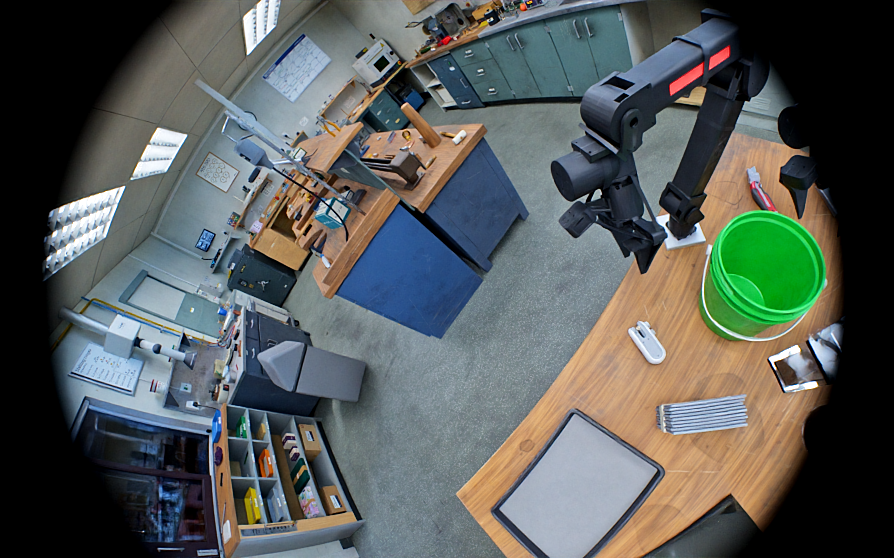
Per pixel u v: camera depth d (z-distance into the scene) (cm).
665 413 31.7
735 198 41.4
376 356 221.1
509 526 43.8
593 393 48.7
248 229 382.4
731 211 41.5
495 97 256.1
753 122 94.9
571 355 130.9
